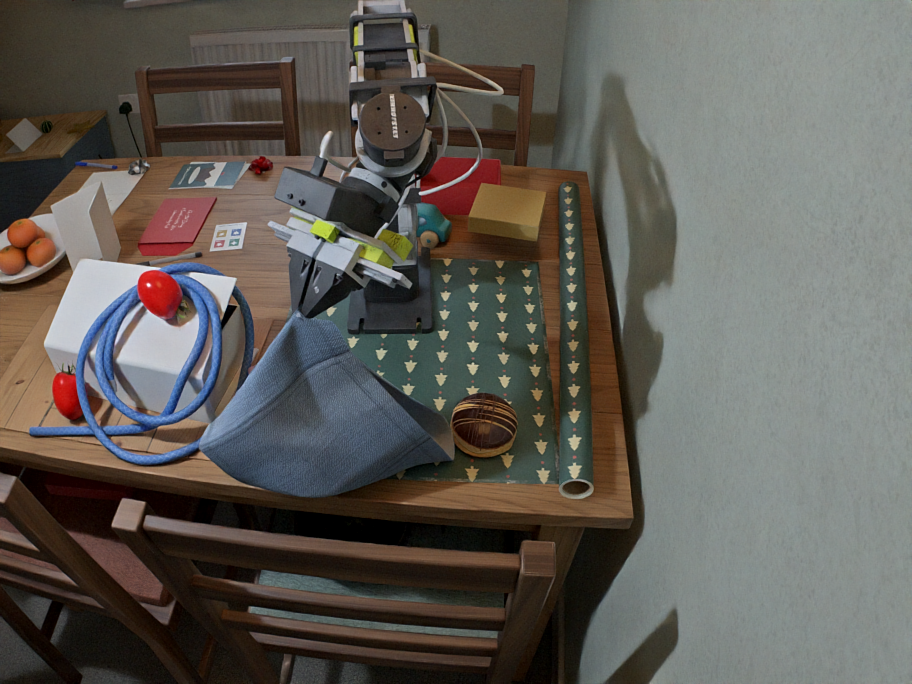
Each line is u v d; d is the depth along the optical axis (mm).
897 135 304
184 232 1199
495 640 780
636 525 853
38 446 829
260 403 692
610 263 1193
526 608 620
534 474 838
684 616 612
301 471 736
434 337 1015
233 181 1338
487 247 1187
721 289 604
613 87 1222
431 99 654
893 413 306
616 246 1144
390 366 968
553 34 2178
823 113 393
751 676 432
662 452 767
